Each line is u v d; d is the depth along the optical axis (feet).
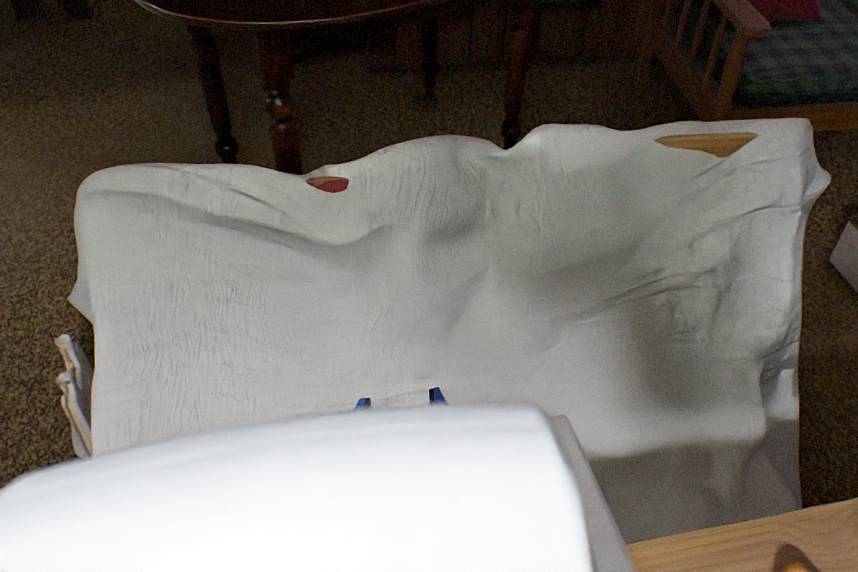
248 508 0.219
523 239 3.173
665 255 3.355
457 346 3.464
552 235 3.122
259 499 0.220
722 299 3.378
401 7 4.918
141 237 2.682
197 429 2.969
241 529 0.216
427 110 8.285
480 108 8.390
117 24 9.207
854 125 7.461
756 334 3.362
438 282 3.137
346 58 8.987
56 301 5.904
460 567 0.219
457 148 3.051
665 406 3.518
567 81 8.956
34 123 7.602
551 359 3.498
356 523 0.219
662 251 3.350
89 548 0.213
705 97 7.191
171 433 2.917
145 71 8.464
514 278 3.328
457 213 2.995
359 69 8.822
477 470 0.230
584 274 3.276
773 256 3.293
